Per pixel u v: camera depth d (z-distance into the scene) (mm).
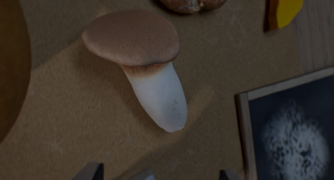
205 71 235
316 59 282
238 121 256
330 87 290
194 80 232
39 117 191
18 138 188
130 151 221
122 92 210
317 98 285
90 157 209
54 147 198
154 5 209
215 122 247
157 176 234
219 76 241
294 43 267
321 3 272
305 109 281
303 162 293
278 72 265
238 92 251
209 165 252
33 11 179
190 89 232
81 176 97
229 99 248
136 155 223
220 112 247
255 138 262
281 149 277
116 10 199
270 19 242
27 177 195
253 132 260
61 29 187
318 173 304
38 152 195
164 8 212
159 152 230
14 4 113
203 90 237
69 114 198
